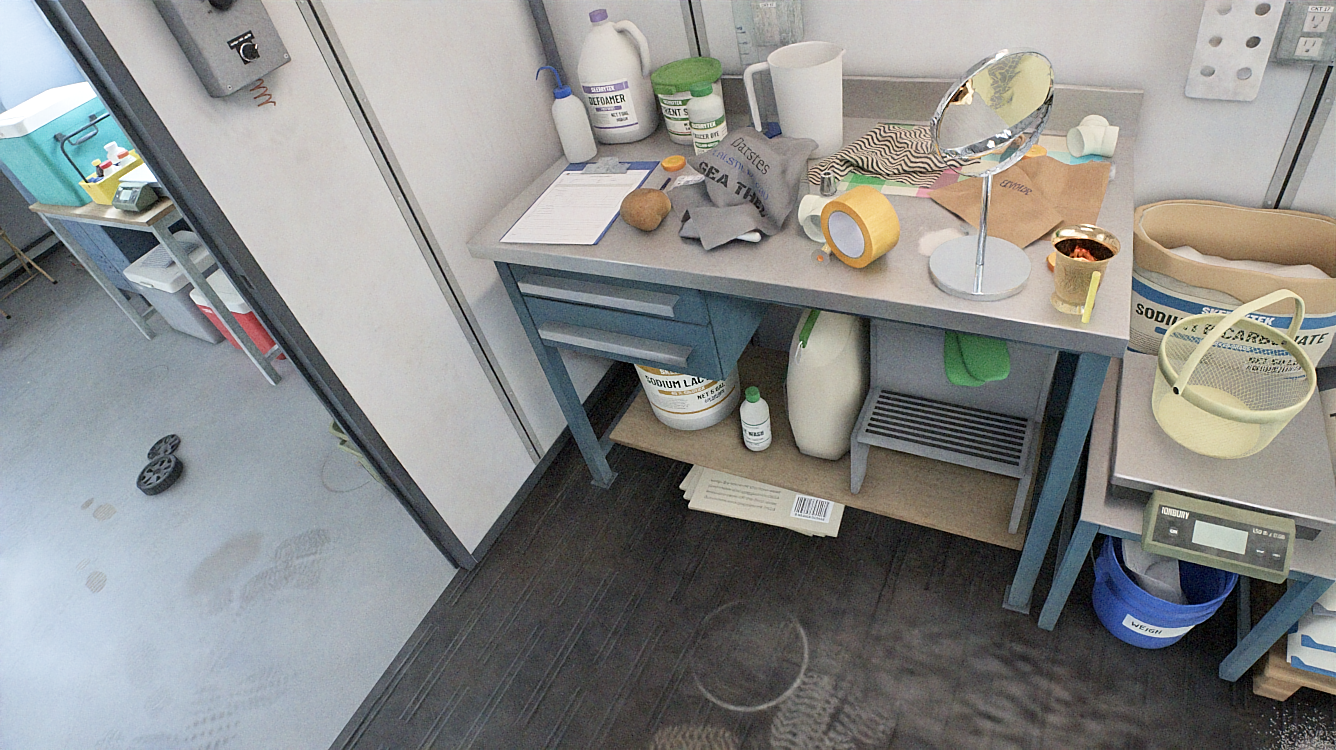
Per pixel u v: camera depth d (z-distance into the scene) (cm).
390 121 135.7
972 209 110.9
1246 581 130.1
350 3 121.4
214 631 186.4
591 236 129.6
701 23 148.3
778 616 159.5
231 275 117.5
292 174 119.5
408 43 134.9
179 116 100.0
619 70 145.7
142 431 267.6
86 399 297.3
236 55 100.4
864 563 164.7
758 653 154.0
